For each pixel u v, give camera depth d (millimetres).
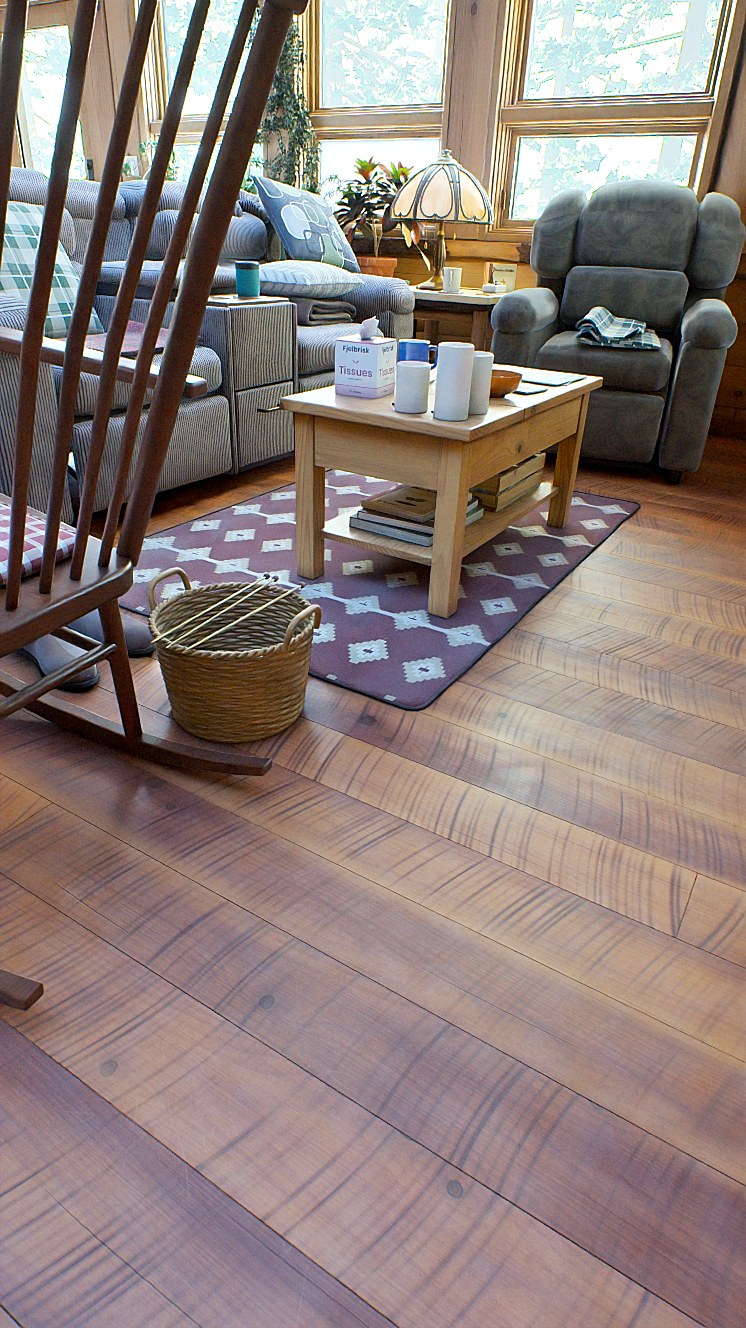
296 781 1277
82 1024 875
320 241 3182
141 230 760
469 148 3826
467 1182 744
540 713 1491
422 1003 916
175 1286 660
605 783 1305
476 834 1181
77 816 1182
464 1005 916
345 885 1078
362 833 1173
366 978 944
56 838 1137
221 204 821
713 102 3276
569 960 980
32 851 1112
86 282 741
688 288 3348
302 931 1004
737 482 3037
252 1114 793
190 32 663
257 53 741
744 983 959
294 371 2755
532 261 3351
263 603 1505
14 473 815
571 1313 655
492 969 963
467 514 2023
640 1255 694
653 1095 827
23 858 1099
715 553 2315
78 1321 636
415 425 1631
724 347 2678
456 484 1664
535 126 3733
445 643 1717
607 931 1023
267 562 2093
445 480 1674
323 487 1913
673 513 2648
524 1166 758
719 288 3311
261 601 1506
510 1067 849
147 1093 808
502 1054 863
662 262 3132
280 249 3541
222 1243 690
